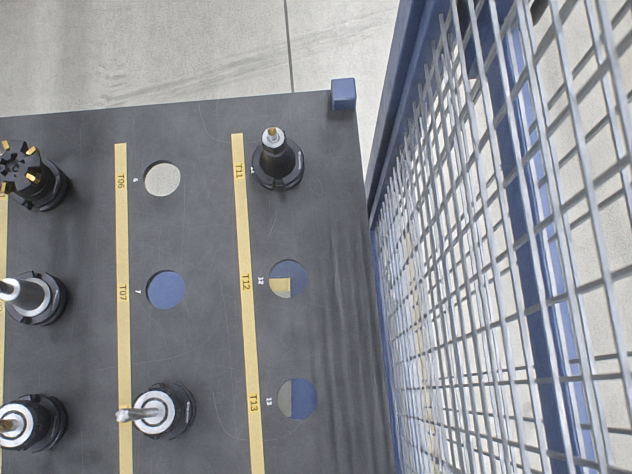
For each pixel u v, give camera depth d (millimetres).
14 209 790
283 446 724
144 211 789
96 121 817
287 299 762
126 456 721
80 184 797
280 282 1447
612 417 1519
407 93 822
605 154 1672
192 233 782
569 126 1690
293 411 1383
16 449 662
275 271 1455
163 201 791
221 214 787
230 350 749
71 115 819
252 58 1741
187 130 813
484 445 1505
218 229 783
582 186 1652
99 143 810
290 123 815
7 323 758
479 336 1564
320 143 808
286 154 739
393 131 976
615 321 325
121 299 762
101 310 761
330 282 767
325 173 799
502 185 499
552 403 527
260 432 727
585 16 1765
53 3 1783
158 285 1449
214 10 1776
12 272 772
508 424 698
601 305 1580
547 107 514
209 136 811
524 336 472
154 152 806
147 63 1739
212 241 779
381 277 1446
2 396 737
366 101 1710
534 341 558
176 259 774
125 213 787
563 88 482
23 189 713
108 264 773
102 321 758
